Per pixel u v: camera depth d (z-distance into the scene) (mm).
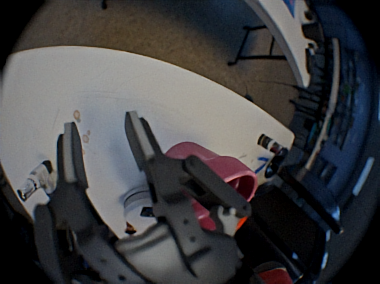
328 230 1133
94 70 110
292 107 1621
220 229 62
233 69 868
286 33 202
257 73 986
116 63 121
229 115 238
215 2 525
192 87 182
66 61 80
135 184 215
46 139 101
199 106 202
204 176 68
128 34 477
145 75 146
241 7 593
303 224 263
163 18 502
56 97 93
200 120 215
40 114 82
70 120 118
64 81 92
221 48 747
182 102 187
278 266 81
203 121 219
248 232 277
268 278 66
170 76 161
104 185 186
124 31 456
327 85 1303
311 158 1078
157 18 489
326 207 149
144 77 147
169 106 181
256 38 801
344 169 1813
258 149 351
